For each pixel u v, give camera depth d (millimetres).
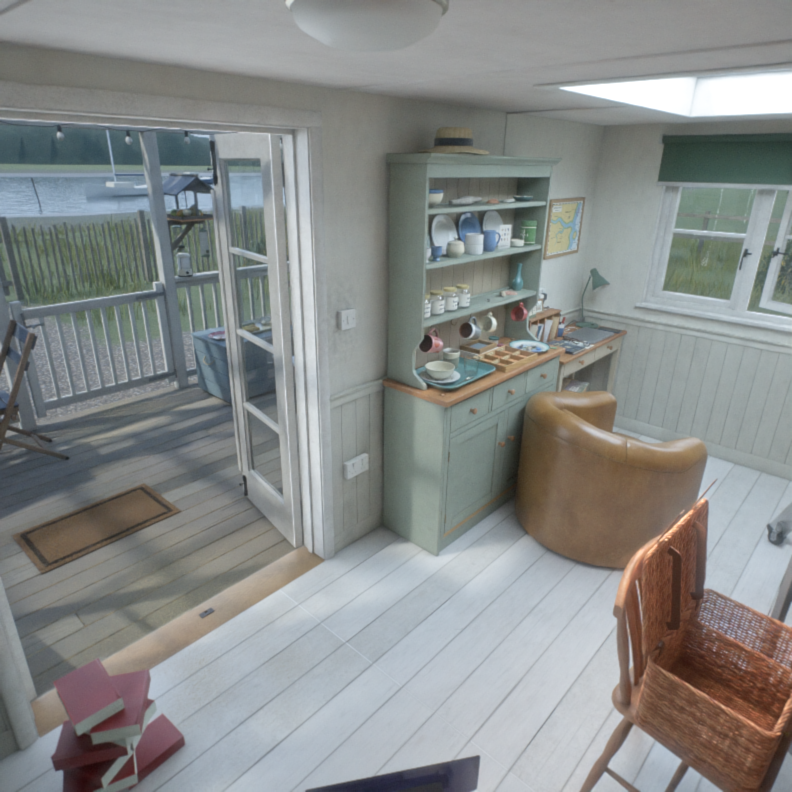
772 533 2961
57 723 1971
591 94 2151
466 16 1073
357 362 2624
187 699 2072
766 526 3128
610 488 2593
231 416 4383
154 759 1817
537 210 3105
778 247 3553
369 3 848
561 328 3806
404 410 2718
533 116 3151
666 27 1135
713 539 3009
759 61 1477
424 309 2510
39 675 2169
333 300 2412
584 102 2468
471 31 1193
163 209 4377
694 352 3779
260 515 3158
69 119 1586
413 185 2347
